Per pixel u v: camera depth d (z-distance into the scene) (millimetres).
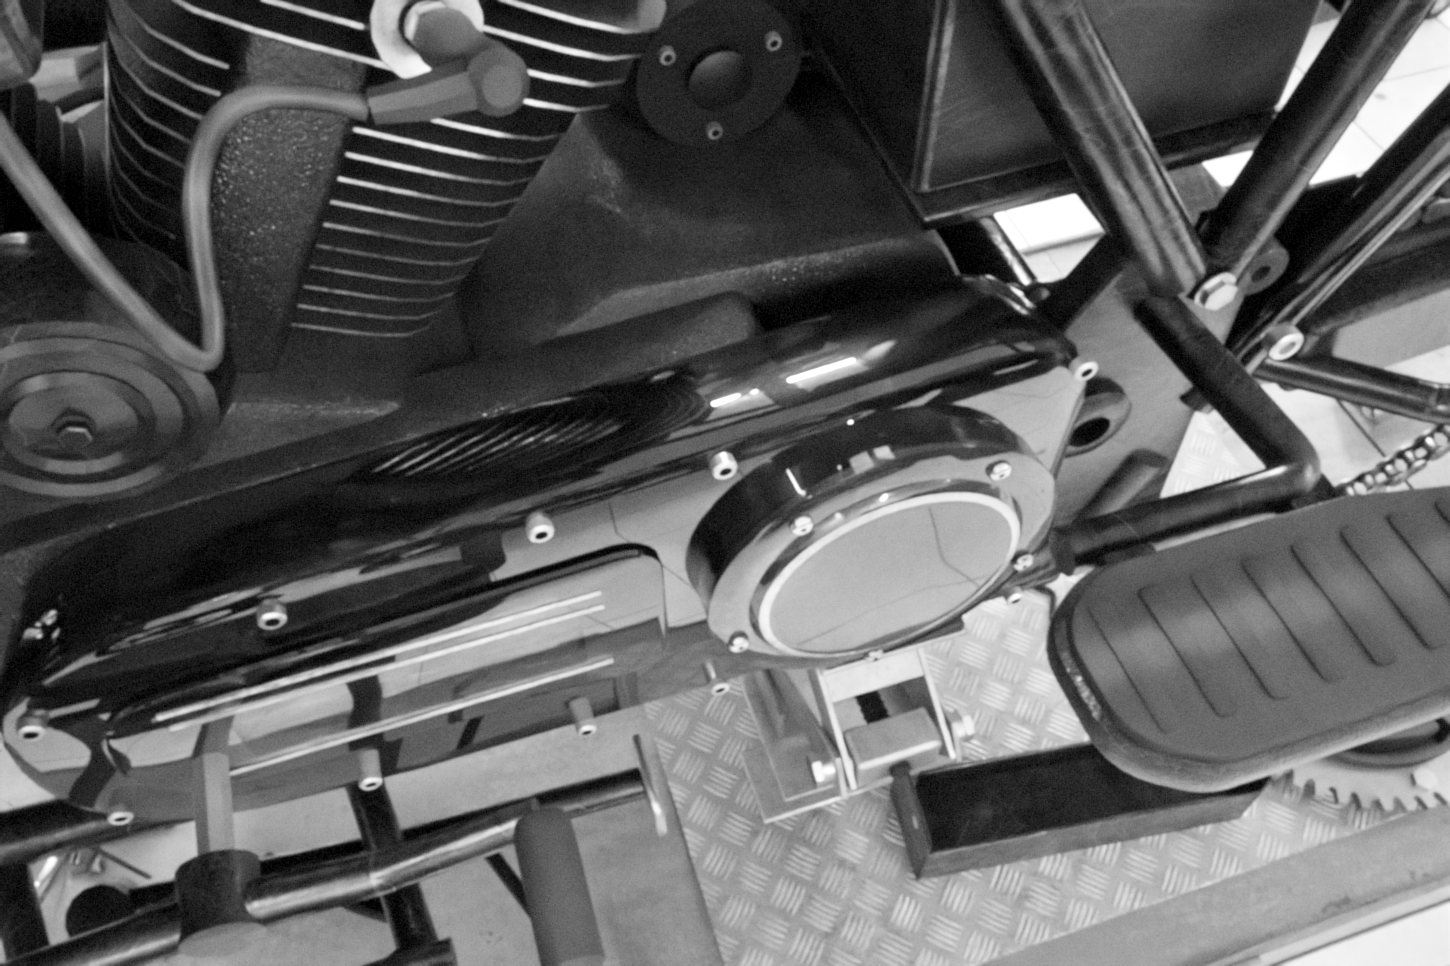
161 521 512
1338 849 912
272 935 892
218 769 545
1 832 662
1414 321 656
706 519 537
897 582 574
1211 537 490
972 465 530
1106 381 629
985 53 502
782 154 613
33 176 300
